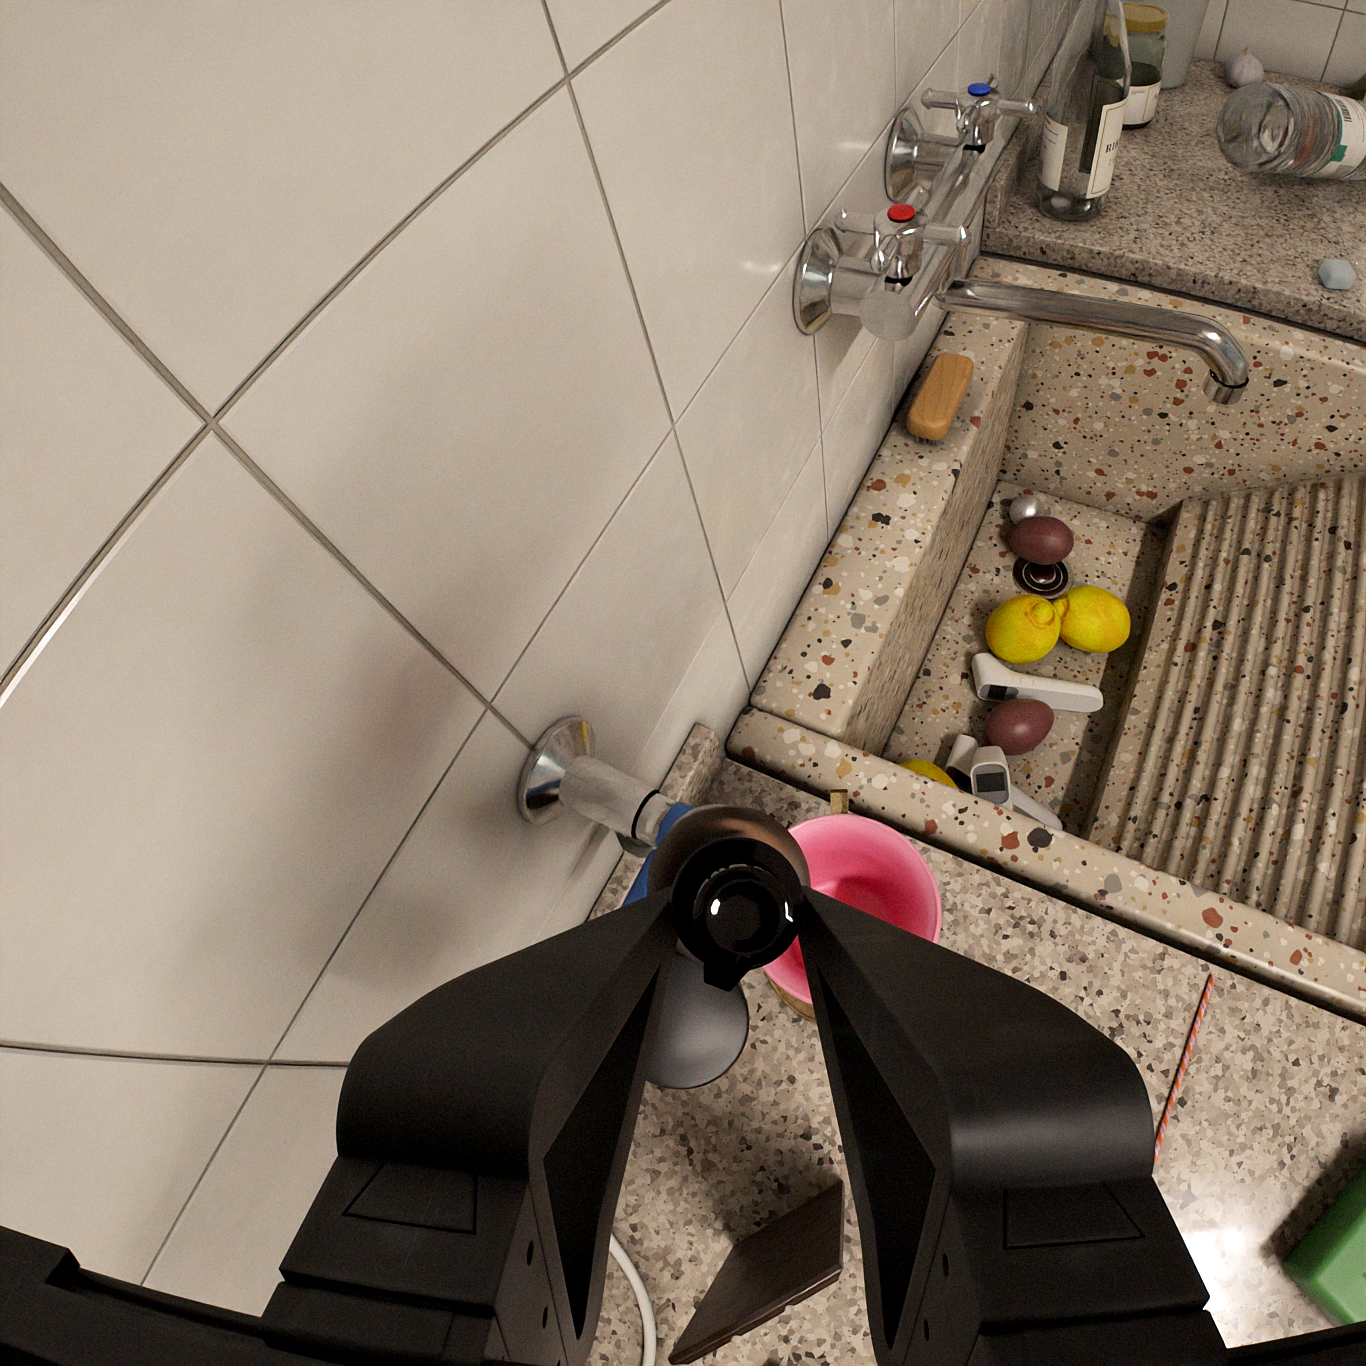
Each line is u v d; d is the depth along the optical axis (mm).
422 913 289
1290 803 554
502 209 199
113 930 169
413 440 204
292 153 141
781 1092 417
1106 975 405
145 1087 191
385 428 194
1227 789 603
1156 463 800
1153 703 708
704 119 261
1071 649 831
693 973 174
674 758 476
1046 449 873
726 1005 172
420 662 240
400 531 213
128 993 178
